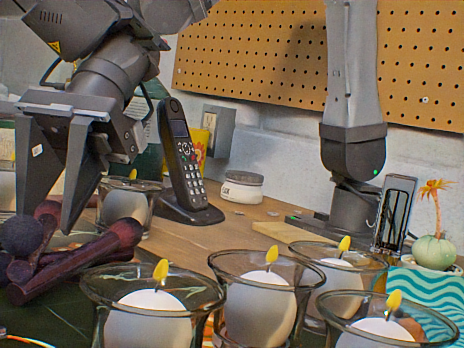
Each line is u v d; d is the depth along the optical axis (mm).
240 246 713
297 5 1061
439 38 869
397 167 937
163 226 756
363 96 735
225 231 780
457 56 849
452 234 872
